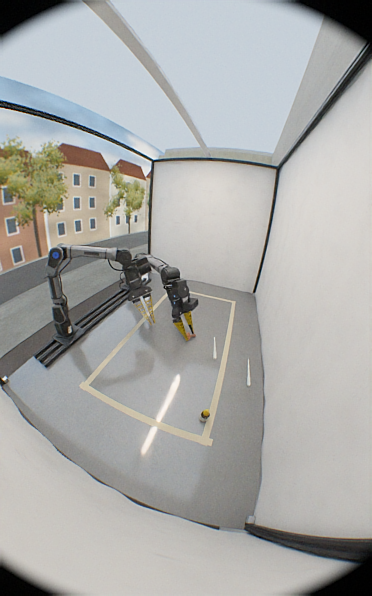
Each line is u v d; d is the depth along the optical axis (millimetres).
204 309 1074
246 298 1261
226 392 563
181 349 754
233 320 987
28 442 156
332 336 262
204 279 1453
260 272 1231
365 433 103
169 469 321
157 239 1415
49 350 613
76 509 73
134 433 406
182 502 240
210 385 590
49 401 429
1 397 282
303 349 379
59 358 607
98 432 386
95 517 79
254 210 1060
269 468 279
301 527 82
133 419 447
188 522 179
